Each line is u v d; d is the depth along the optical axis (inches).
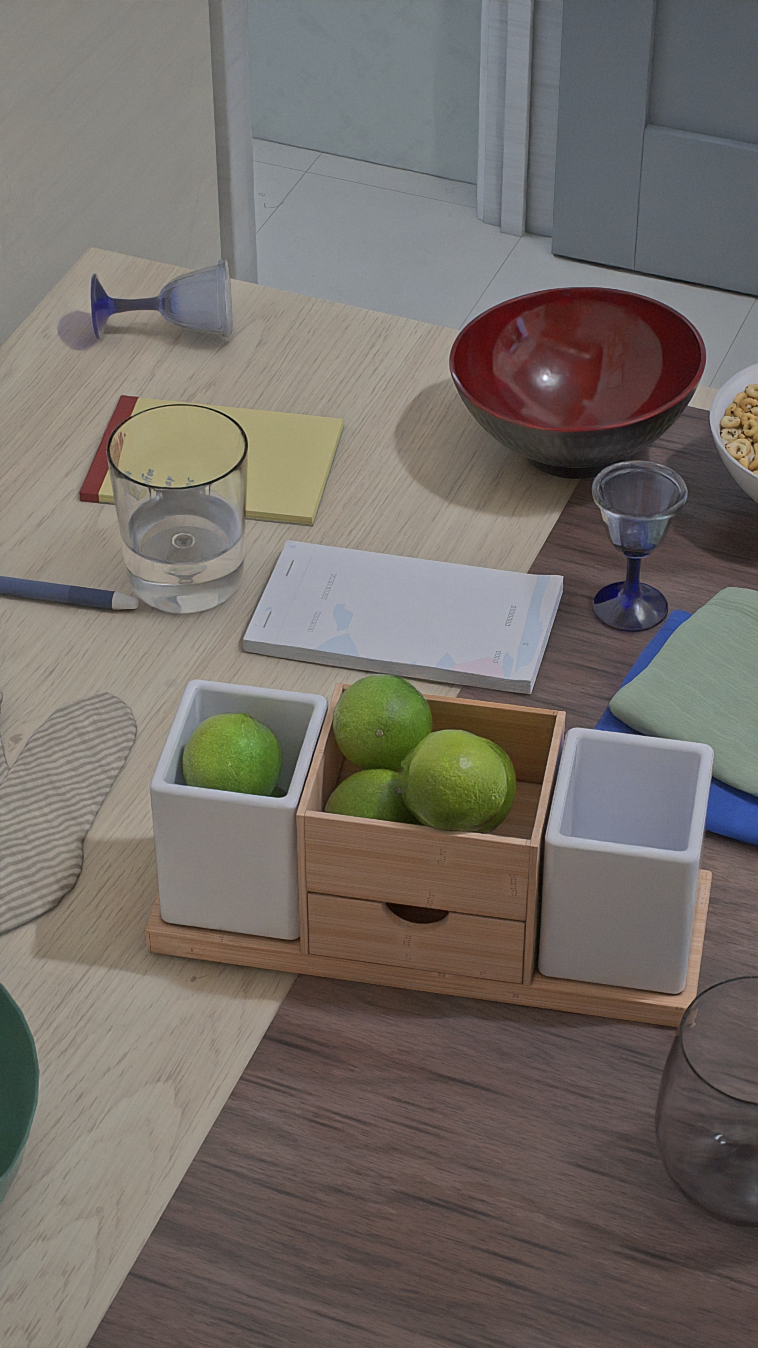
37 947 53.85
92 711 58.85
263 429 66.60
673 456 66.00
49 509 64.62
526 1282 47.61
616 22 116.67
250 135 86.21
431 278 124.70
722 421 63.41
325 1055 51.57
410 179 131.34
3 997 49.89
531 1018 52.27
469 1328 46.89
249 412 67.14
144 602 61.98
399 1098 50.77
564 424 66.48
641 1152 49.79
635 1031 52.01
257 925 52.79
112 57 76.12
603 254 124.67
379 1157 49.71
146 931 53.19
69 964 53.50
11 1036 49.87
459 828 49.61
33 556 63.27
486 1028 52.08
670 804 52.66
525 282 124.44
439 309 122.76
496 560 63.13
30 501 64.86
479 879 50.34
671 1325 46.93
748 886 54.94
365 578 61.96
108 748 57.99
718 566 62.77
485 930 51.25
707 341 120.79
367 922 51.74
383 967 52.52
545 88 122.21
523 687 59.23
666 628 60.42
